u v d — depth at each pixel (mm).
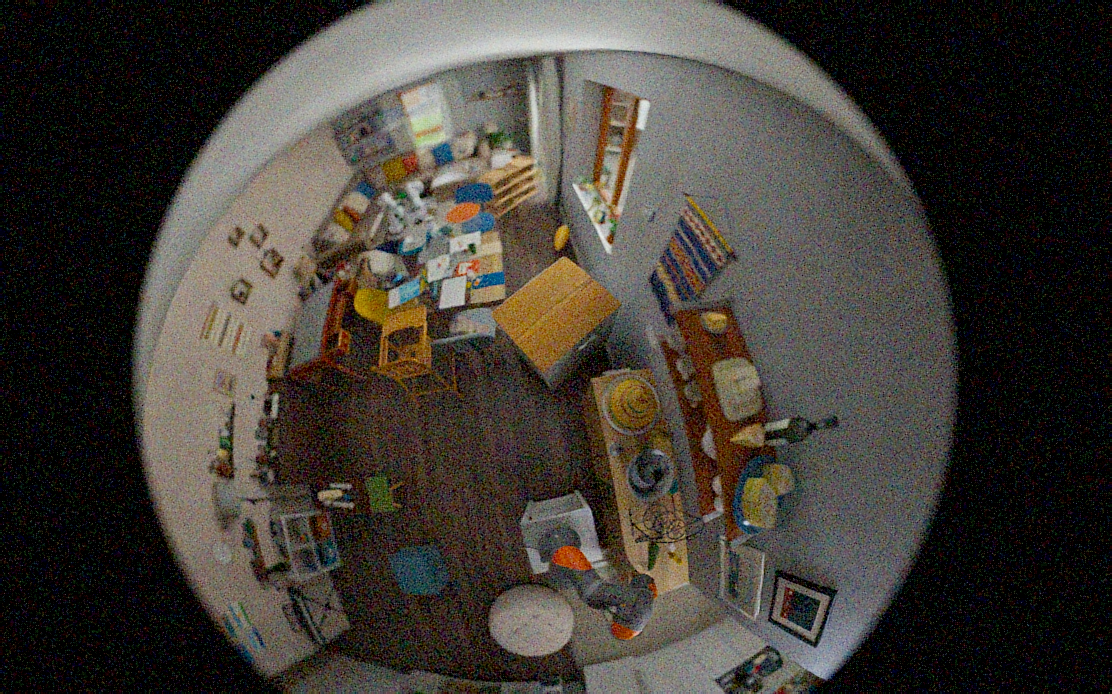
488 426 2216
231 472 784
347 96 371
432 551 1693
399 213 1812
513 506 1990
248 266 1130
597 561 1807
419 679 981
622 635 495
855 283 208
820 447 373
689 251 863
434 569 1566
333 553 1642
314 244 2302
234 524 611
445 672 1229
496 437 2184
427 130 2803
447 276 1838
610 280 1946
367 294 1865
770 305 532
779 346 528
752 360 664
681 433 1244
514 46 463
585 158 1797
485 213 2522
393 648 1290
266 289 1508
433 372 1803
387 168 2873
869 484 170
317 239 2161
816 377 394
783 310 483
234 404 990
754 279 570
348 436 2169
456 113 2499
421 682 938
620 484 1312
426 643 1399
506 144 3259
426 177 3118
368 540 1811
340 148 2132
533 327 1627
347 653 1049
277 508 1293
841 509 246
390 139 2559
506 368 2386
